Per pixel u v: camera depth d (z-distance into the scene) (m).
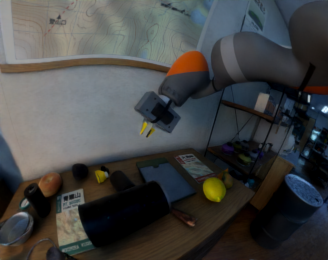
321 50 0.088
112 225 0.174
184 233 0.285
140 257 0.196
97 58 0.217
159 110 0.319
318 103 3.147
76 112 0.263
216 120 0.812
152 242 0.239
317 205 0.715
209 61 0.528
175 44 0.372
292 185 0.953
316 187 2.696
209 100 0.677
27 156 0.131
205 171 0.558
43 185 0.159
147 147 0.557
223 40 0.204
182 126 0.644
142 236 0.243
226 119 0.884
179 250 0.241
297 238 1.180
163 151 0.638
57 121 0.214
